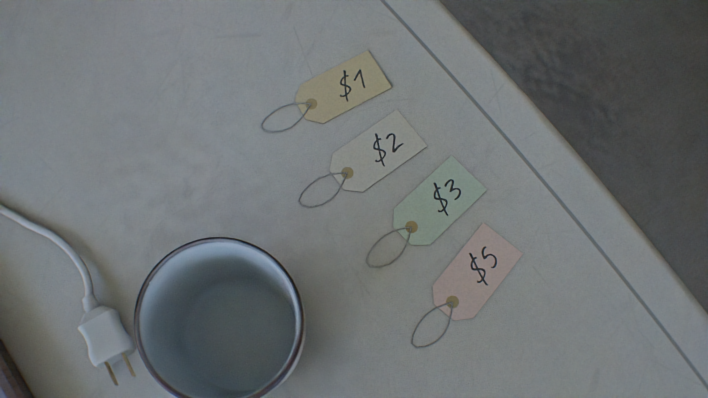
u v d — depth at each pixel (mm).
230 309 441
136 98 490
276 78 492
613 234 459
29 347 444
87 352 443
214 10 508
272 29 503
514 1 1339
